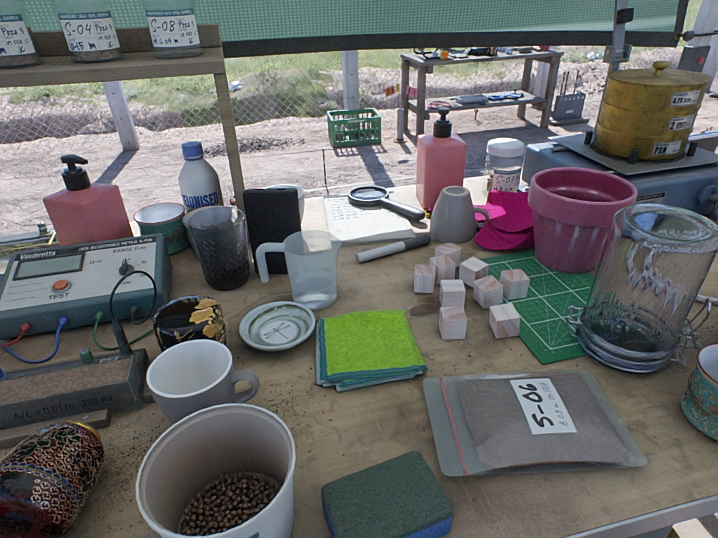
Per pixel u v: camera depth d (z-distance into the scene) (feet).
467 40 3.261
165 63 2.188
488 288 2.106
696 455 1.482
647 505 1.350
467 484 1.422
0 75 2.058
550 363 1.845
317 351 1.913
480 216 2.921
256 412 1.350
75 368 1.729
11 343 1.930
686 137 2.712
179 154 12.678
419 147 3.031
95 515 1.379
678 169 2.743
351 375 1.753
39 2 2.582
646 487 1.396
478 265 2.271
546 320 2.054
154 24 2.223
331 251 2.064
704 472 1.433
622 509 1.342
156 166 11.915
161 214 2.755
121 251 2.283
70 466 1.296
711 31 3.707
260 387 1.789
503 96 13.458
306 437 1.587
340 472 1.471
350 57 13.267
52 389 1.644
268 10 2.876
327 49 3.100
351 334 1.946
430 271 2.244
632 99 2.641
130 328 2.118
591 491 1.390
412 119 14.910
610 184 2.365
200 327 1.712
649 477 1.423
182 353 1.617
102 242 2.325
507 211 2.936
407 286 2.331
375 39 3.144
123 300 2.089
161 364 1.563
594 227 2.156
